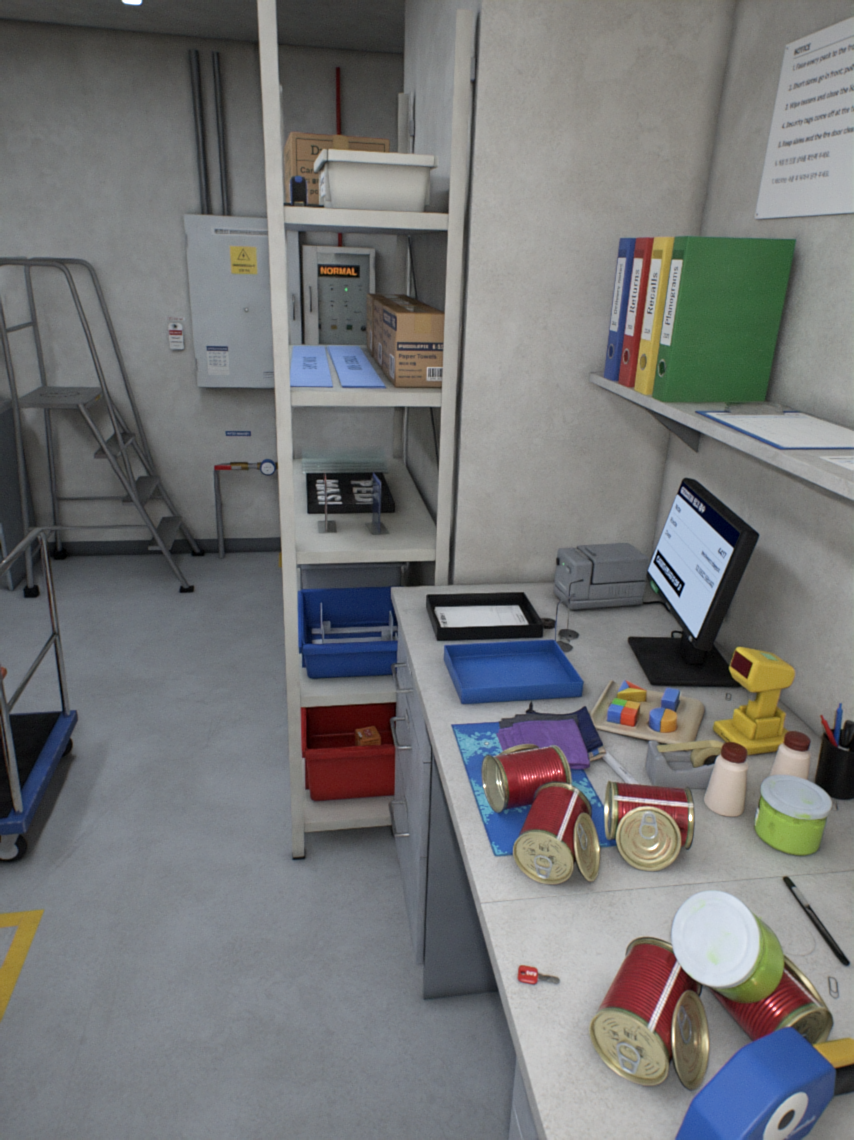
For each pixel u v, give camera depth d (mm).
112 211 4060
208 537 4755
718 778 1277
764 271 1527
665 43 1749
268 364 4305
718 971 855
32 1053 1843
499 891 1116
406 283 2780
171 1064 1824
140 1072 1806
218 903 2259
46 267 4107
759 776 1385
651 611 2013
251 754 2915
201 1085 1782
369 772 2459
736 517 1525
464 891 1886
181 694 3286
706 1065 886
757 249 1509
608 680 1678
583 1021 935
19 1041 1869
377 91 4048
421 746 1763
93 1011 1942
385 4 3209
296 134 2174
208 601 4144
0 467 4063
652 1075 857
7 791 2424
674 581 1695
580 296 1917
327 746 2743
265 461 4516
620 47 1738
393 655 2321
